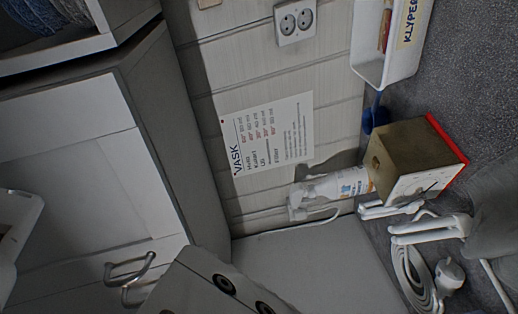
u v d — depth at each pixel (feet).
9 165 1.234
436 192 1.497
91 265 1.624
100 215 1.440
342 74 2.148
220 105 2.235
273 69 2.091
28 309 1.815
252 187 2.770
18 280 1.644
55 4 1.006
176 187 1.479
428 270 1.774
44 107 1.064
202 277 0.216
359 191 2.291
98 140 1.158
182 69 2.052
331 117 2.359
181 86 1.976
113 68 1.040
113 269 1.662
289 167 2.648
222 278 0.233
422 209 1.685
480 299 1.414
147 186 1.316
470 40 1.190
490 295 1.349
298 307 2.411
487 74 1.140
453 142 1.360
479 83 1.180
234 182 2.718
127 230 1.518
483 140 1.208
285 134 2.426
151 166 1.250
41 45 1.238
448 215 1.344
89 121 1.106
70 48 1.069
